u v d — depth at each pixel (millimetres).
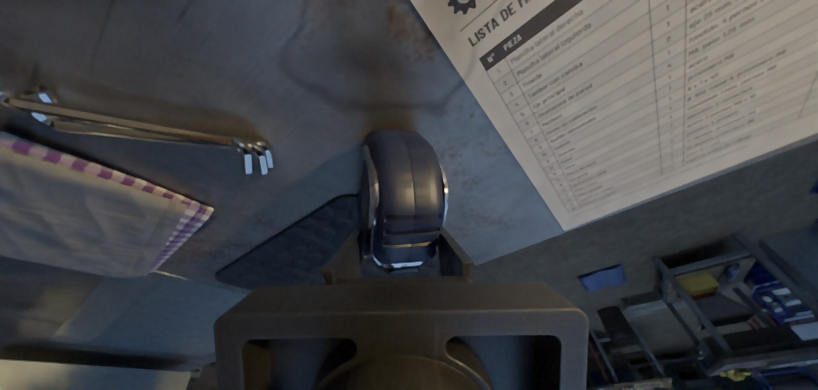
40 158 172
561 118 191
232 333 71
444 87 168
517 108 182
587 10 141
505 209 271
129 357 589
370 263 330
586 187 252
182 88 157
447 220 278
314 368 86
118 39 136
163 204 210
